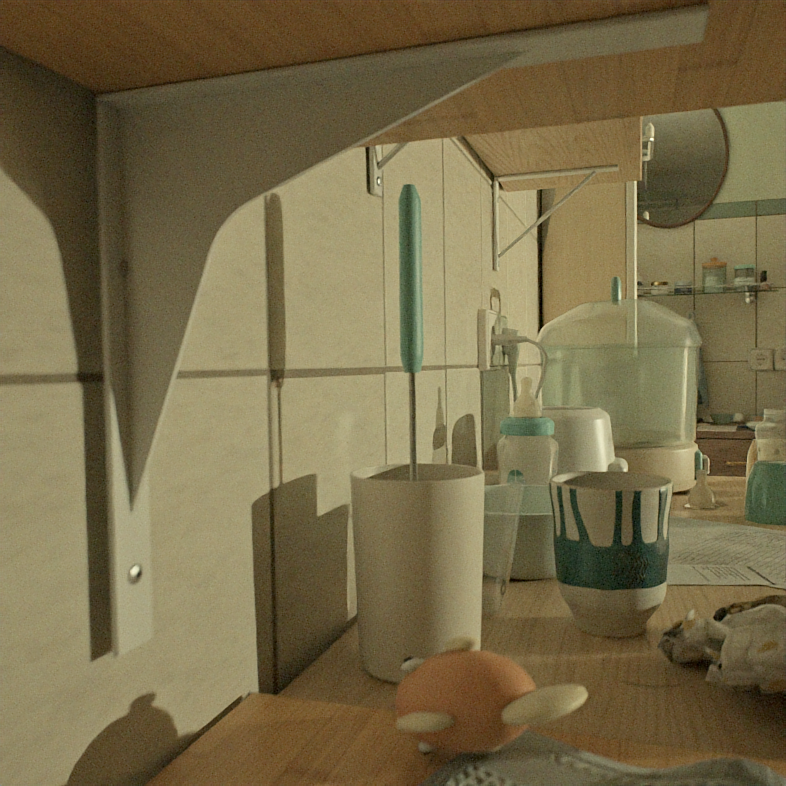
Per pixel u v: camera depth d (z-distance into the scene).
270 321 0.427
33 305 0.259
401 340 0.437
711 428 2.407
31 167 0.259
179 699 0.340
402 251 0.434
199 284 0.280
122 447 0.289
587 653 0.466
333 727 0.354
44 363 0.264
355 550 0.443
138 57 0.248
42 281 0.263
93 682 0.287
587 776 0.304
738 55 0.253
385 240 0.619
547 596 0.581
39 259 0.262
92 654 0.286
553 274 1.554
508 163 1.000
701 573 0.633
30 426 0.257
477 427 0.966
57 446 0.269
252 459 0.405
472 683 0.299
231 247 0.385
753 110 2.635
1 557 0.246
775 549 0.709
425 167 0.735
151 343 0.287
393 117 0.255
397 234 0.649
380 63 0.248
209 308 0.365
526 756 0.321
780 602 0.497
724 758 0.284
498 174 1.057
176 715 0.338
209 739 0.345
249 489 0.402
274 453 0.431
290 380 0.451
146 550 0.303
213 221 0.277
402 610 0.419
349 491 0.541
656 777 0.296
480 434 0.984
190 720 0.349
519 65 0.251
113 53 0.244
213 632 0.368
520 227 1.323
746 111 2.642
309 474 0.476
